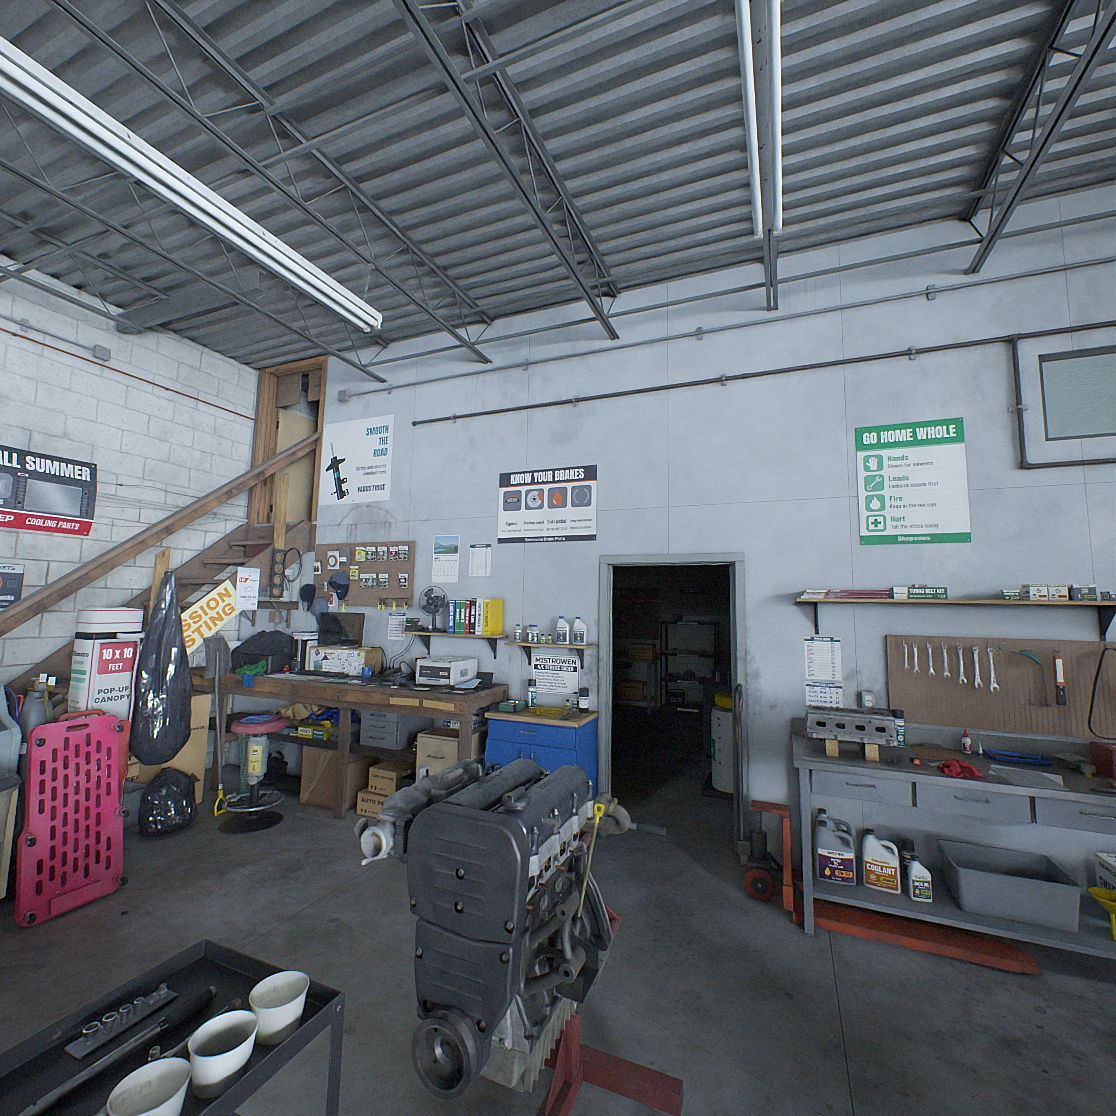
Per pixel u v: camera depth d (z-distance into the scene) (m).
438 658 4.543
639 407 4.226
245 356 5.728
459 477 4.824
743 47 1.680
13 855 3.185
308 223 3.708
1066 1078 1.975
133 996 1.195
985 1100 1.880
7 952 2.569
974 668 3.195
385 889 3.194
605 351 4.394
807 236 3.737
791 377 3.804
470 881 1.189
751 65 1.743
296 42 2.509
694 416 4.046
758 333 3.927
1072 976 2.533
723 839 3.971
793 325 3.837
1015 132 2.863
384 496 5.130
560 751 3.708
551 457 4.482
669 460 4.085
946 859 2.829
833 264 3.776
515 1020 1.186
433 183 3.321
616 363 4.344
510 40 2.447
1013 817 2.549
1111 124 2.853
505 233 3.773
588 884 1.572
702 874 3.442
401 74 2.652
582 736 3.778
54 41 2.514
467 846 1.201
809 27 2.370
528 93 2.728
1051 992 2.423
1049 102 2.737
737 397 3.936
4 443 4.030
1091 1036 2.174
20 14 2.374
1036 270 3.280
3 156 3.189
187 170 3.269
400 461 5.109
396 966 2.519
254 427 5.931
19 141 3.082
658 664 9.216
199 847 3.693
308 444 5.463
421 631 4.541
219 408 5.583
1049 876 2.821
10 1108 0.932
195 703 4.494
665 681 8.686
